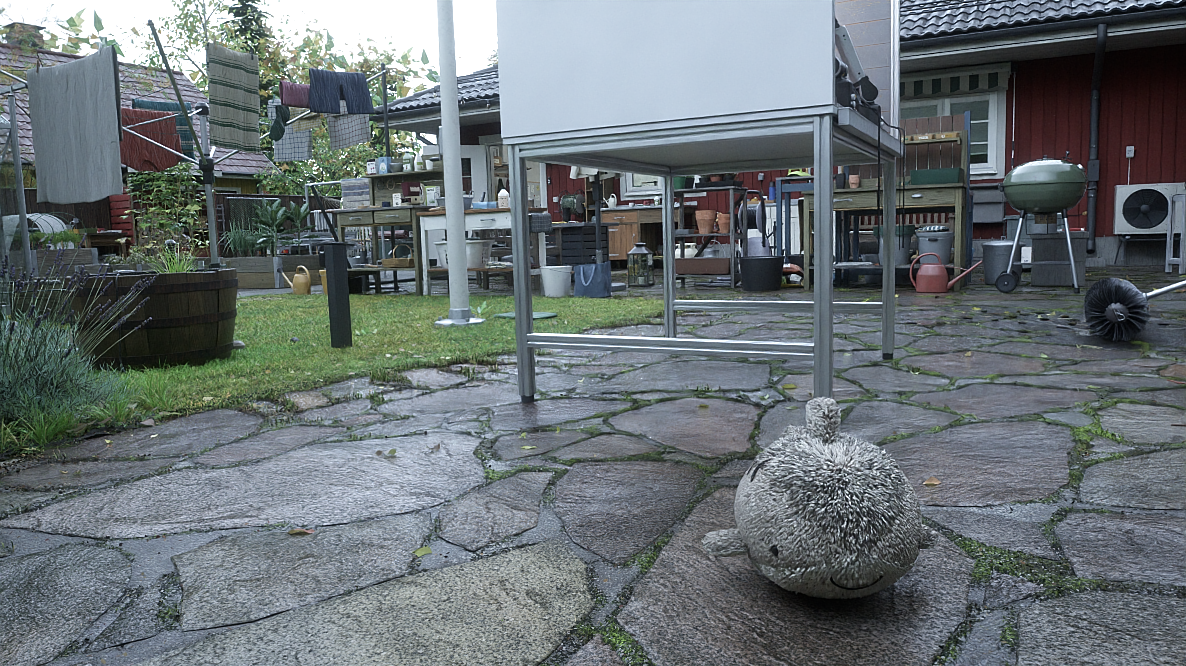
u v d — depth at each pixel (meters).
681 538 1.379
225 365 3.448
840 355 3.285
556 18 2.312
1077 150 9.055
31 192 14.373
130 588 1.242
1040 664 0.940
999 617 1.060
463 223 4.777
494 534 1.426
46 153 4.584
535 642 1.039
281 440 2.163
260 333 4.605
